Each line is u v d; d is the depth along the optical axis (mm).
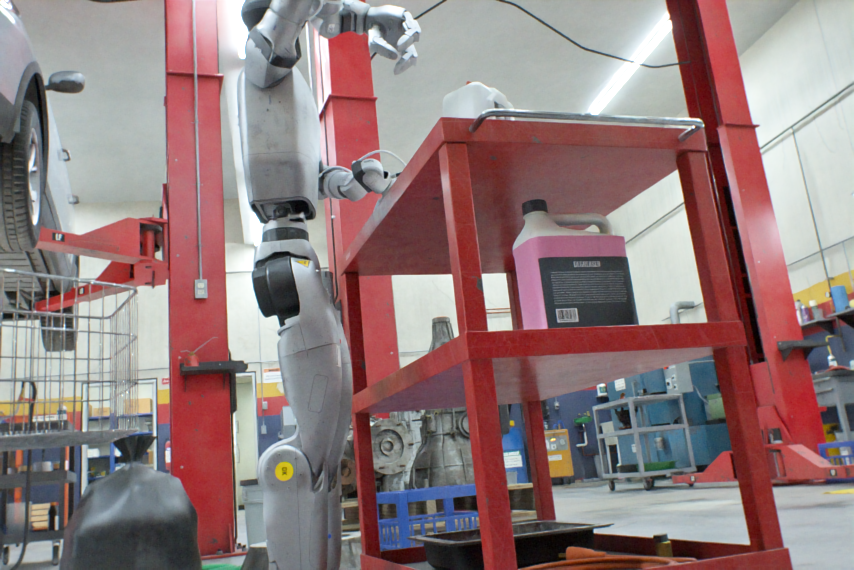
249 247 12294
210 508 4396
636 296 12434
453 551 1476
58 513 4984
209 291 4725
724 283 1290
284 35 1405
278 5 1393
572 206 1581
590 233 1330
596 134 1293
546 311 1274
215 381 4593
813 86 8262
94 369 11419
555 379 1504
